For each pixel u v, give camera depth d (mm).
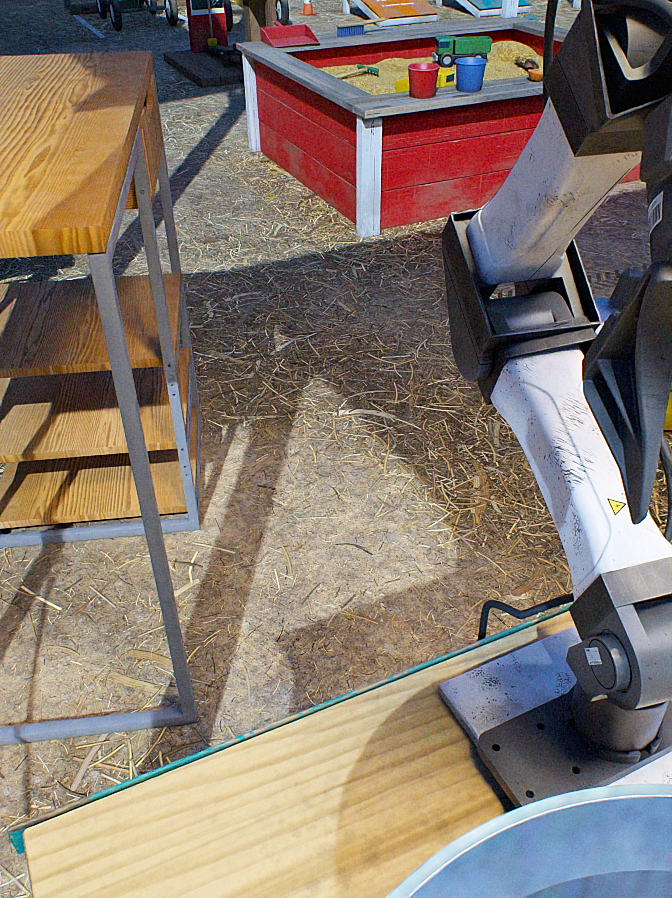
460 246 621
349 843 556
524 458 2213
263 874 539
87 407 1971
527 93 3361
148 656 1686
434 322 2846
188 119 4995
